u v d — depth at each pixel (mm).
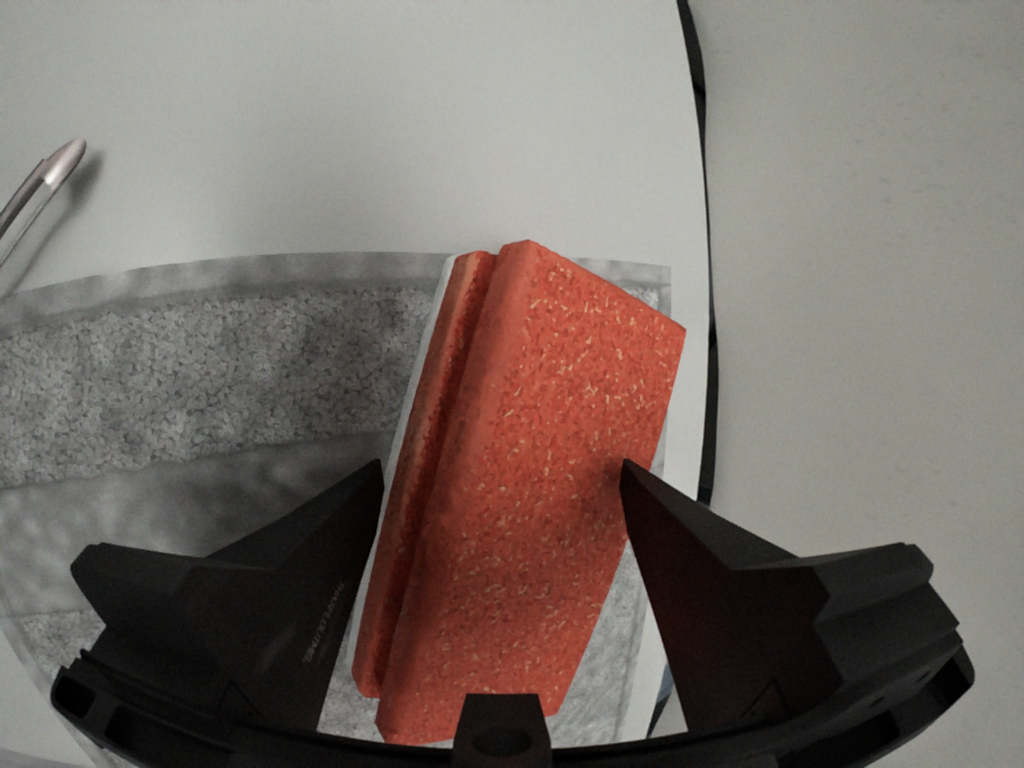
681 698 81
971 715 86
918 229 121
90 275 83
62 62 58
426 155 131
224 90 93
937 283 119
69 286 77
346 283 121
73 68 62
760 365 211
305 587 79
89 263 82
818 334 177
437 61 125
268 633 65
